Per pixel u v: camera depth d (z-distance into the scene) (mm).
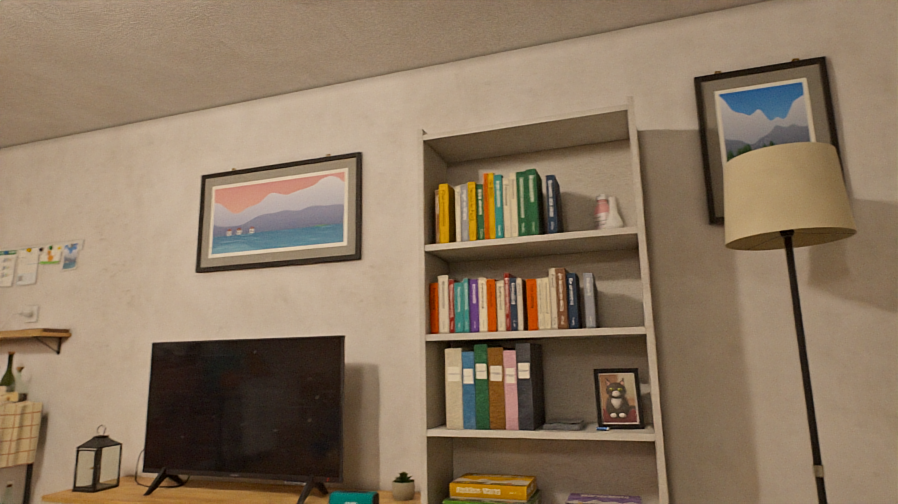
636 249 2159
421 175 2177
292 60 2541
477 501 1938
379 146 2629
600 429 1870
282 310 2647
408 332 2428
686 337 2077
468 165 2440
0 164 3462
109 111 3009
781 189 1598
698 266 2105
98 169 3187
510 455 2180
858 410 1874
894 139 1972
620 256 2174
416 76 2629
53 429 2970
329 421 2230
